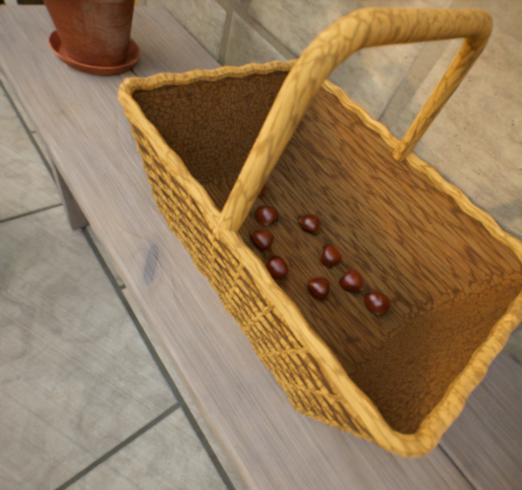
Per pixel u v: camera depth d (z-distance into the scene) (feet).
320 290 1.182
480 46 0.765
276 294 0.650
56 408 2.031
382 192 1.228
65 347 2.237
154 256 1.177
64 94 1.539
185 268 1.182
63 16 1.460
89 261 2.636
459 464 1.046
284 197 1.498
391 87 1.383
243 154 1.435
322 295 1.184
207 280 1.178
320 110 1.316
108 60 1.678
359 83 1.487
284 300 0.642
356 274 1.264
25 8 1.863
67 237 2.703
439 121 1.295
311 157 1.417
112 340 2.343
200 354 1.023
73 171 1.297
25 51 1.643
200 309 1.108
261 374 1.038
